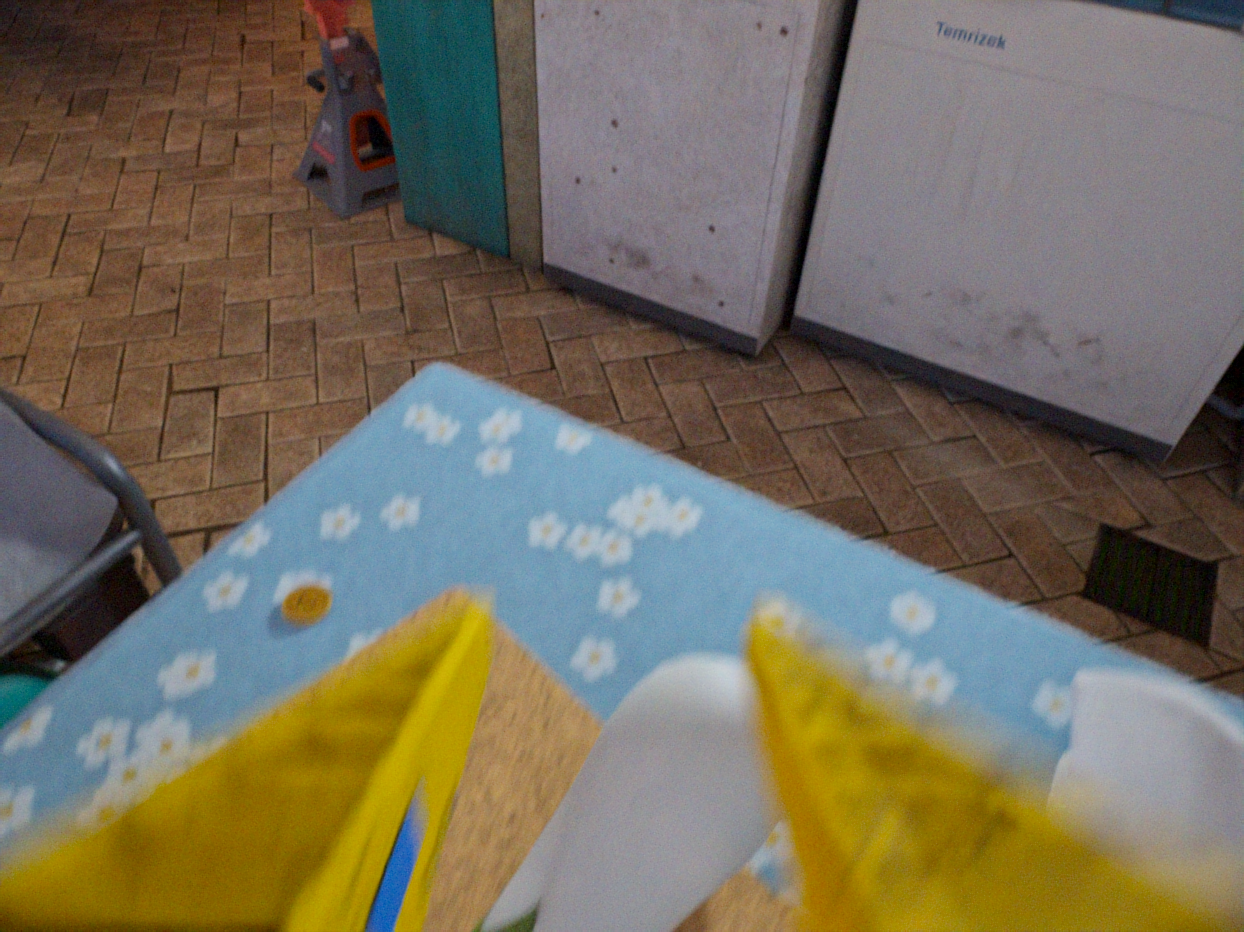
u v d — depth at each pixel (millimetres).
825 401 1897
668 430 1817
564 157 1873
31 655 1408
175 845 76
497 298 2123
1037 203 1568
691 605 460
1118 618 1529
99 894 65
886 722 98
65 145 2589
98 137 2624
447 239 2297
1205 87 1343
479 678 128
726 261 1827
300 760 87
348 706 98
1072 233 1569
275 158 2575
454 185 2173
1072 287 1628
